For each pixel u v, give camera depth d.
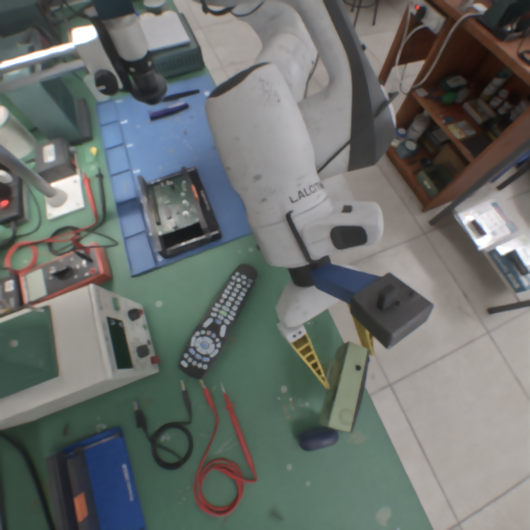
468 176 1.171
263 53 0.449
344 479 0.387
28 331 0.270
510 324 1.225
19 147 0.574
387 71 1.305
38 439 0.397
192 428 0.410
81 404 0.418
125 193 0.558
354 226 0.217
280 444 0.404
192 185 0.557
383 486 0.384
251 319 0.472
